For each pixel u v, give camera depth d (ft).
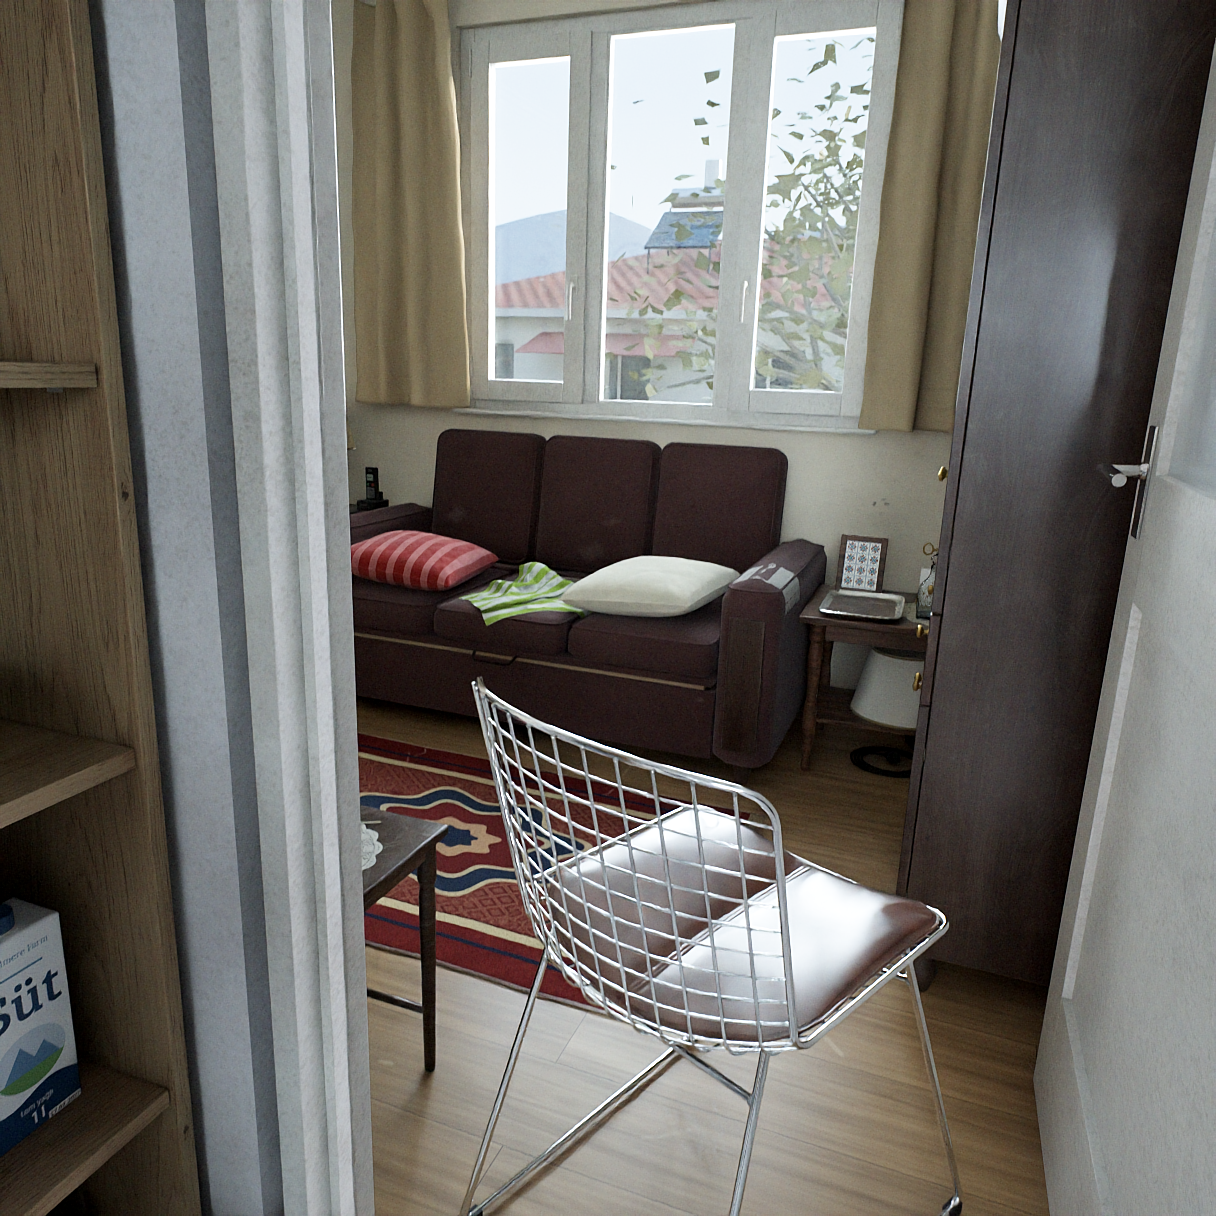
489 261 11.531
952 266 9.278
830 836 7.803
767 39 9.814
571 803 8.200
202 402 2.446
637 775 8.857
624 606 8.809
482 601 9.410
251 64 2.213
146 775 2.671
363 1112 3.261
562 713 9.174
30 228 2.369
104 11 2.290
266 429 2.408
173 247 2.371
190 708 2.710
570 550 11.223
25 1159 2.662
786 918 2.811
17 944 2.629
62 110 2.250
